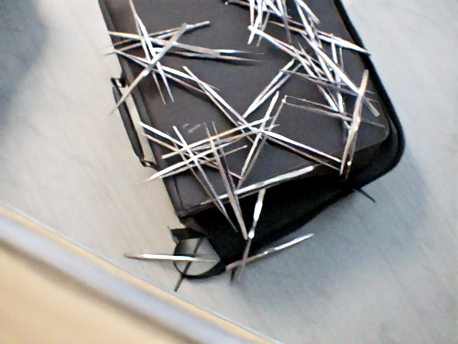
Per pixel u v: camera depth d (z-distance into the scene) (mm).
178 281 953
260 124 812
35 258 52
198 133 797
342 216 997
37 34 1014
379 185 1014
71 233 951
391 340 962
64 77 1002
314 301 965
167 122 795
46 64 1004
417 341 965
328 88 835
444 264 996
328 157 818
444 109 1054
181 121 798
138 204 971
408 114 1045
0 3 1020
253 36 834
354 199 1005
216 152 763
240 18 837
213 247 964
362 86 807
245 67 824
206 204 780
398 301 976
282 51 836
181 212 774
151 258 941
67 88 999
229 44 828
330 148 820
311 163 813
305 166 810
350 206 1002
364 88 805
